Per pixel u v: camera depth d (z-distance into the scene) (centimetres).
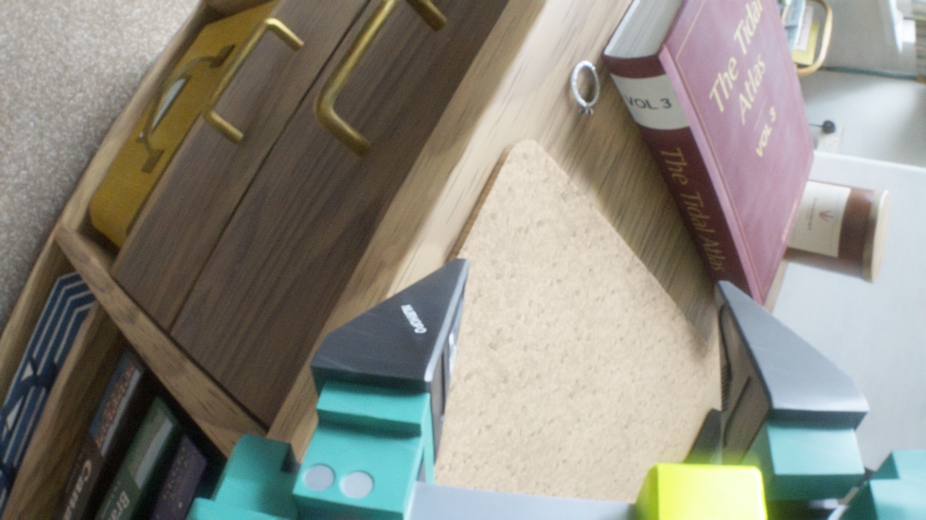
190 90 64.0
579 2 26.0
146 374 42.3
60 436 44.7
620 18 28.2
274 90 41.5
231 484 13.0
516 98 24.5
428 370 13.1
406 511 11.6
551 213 26.6
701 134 28.8
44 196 77.8
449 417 24.9
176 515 35.2
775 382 12.4
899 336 45.1
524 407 28.1
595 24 27.0
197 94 61.6
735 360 14.8
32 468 43.2
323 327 25.6
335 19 41.1
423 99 29.0
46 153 76.8
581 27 26.3
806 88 215.7
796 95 38.3
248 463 13.4
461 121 24.3
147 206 48.3
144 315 38.4
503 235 24.9
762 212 36.4
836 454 11.0
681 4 26.6
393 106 30.4
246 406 26.6
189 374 31.0
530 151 25.0
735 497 10.0
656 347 35.6
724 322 16.1
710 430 44.1
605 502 11.6
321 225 29.3
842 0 179.1
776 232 39.1
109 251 74.2
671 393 38.6
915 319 44.6
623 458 36.0
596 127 28.3
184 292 35.7
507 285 25.6
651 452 38.7
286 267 29.6
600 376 32.0
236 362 28.6
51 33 73.1
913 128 177.8
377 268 23.2
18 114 72.7
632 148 30.6
